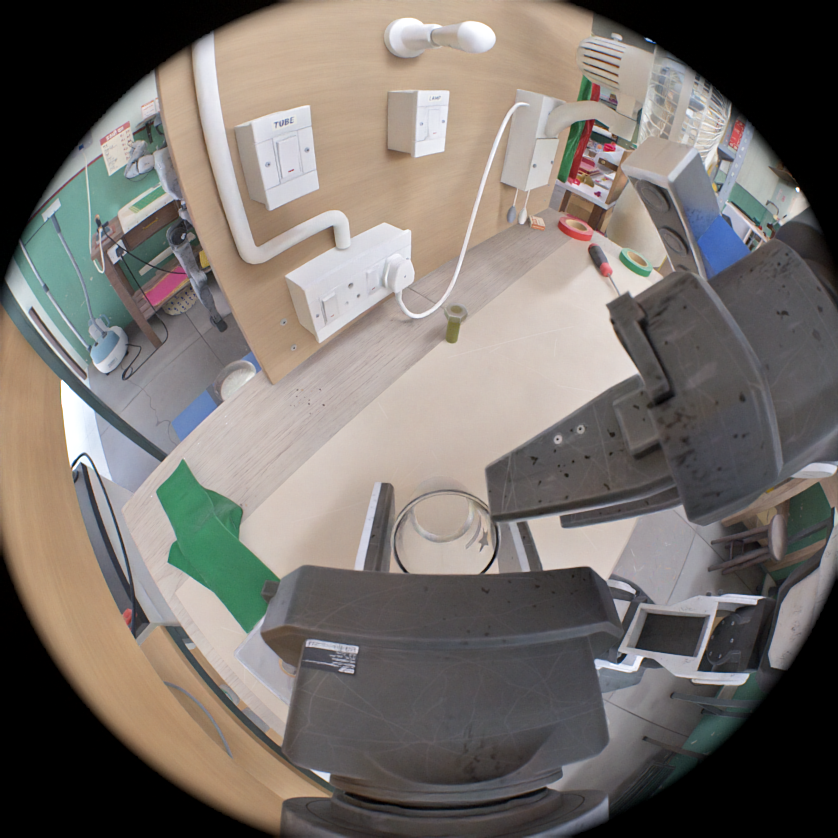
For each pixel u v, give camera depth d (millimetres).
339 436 402
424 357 466
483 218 563
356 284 368
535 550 111
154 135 862
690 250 81
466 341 484
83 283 944
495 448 404
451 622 76
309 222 287
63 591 155
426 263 532
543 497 89
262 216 252
